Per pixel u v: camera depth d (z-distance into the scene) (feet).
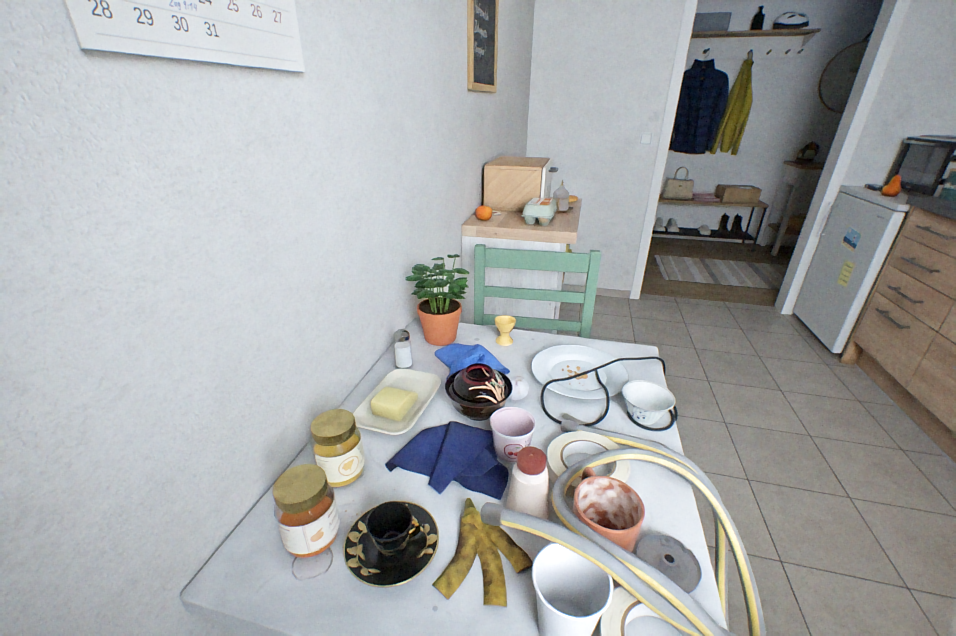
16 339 1.087
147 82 1.328
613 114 8.631
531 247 4.835
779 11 11.601
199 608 1.627
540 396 2.686
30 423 1.137
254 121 1.765
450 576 1.689
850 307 7.388
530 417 2.284
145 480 1.478
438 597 1.641
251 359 1.908
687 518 1.961
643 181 9.039
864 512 4.870
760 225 13.031
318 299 2.357
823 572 4.242
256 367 1.945
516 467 1.865
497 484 2.123
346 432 2.000
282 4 1.774
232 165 1.682
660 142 8.601
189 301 1.565
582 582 1.546
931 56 7.137
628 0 7.778
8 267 1.055
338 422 2.043
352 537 1.800
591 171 9.201
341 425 2.025
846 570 4.261
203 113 1.530
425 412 2.620
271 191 1.907
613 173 9.113
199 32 1.425
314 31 2.063
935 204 5.872
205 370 1.671
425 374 2.903
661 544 1.805
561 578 1.576
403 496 2.060
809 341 8.387
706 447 5.777
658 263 12.412
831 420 6.288
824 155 12.761
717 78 12.242
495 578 1.684
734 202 12.973
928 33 7.026
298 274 2.161
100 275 1.261
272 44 1.746
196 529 1.719
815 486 5.198
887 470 5.433
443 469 2.161
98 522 1.339
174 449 1.576
